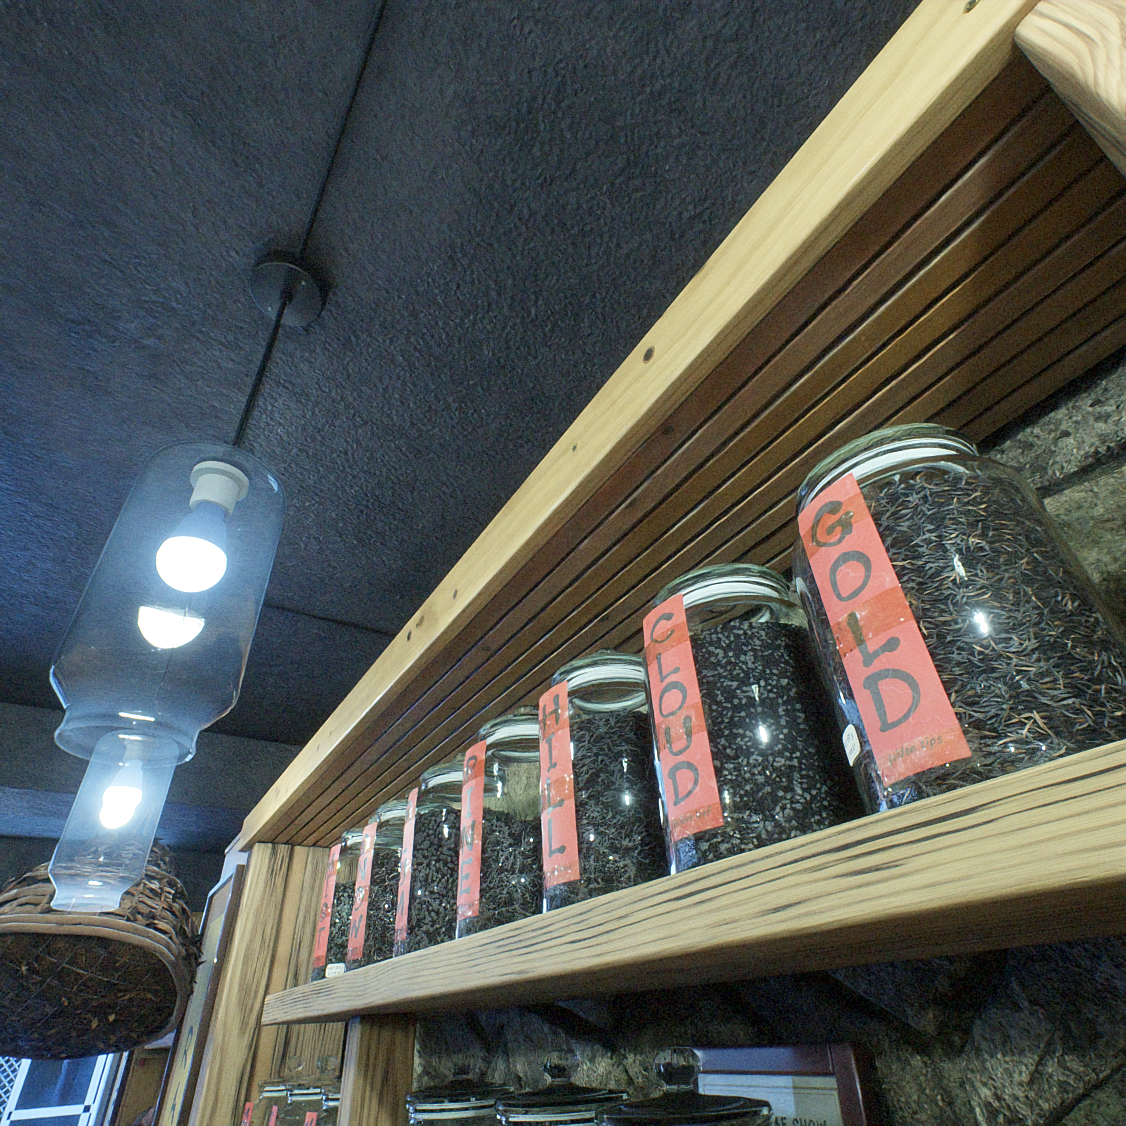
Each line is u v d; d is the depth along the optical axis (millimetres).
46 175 813
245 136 789
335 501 1326
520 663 930
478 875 744
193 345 1018
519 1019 983
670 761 524
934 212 432
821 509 459
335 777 1285
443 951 645
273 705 2100
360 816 1514
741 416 569
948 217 435
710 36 731
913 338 513
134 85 742
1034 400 572
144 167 811
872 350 520
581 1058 855
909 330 507
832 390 555
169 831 3224
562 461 663
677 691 540
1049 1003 468
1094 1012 448
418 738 1142
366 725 1072
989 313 497
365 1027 916
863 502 431
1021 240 451
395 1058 916
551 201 868
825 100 788
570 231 902
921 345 518
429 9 700
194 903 3424
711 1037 698
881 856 304
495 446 1224
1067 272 472
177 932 1499
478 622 831
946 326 505
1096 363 548
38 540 1379
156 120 771
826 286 472
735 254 500
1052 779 256
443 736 1140
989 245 453
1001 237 449
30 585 1508
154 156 801
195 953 1564
